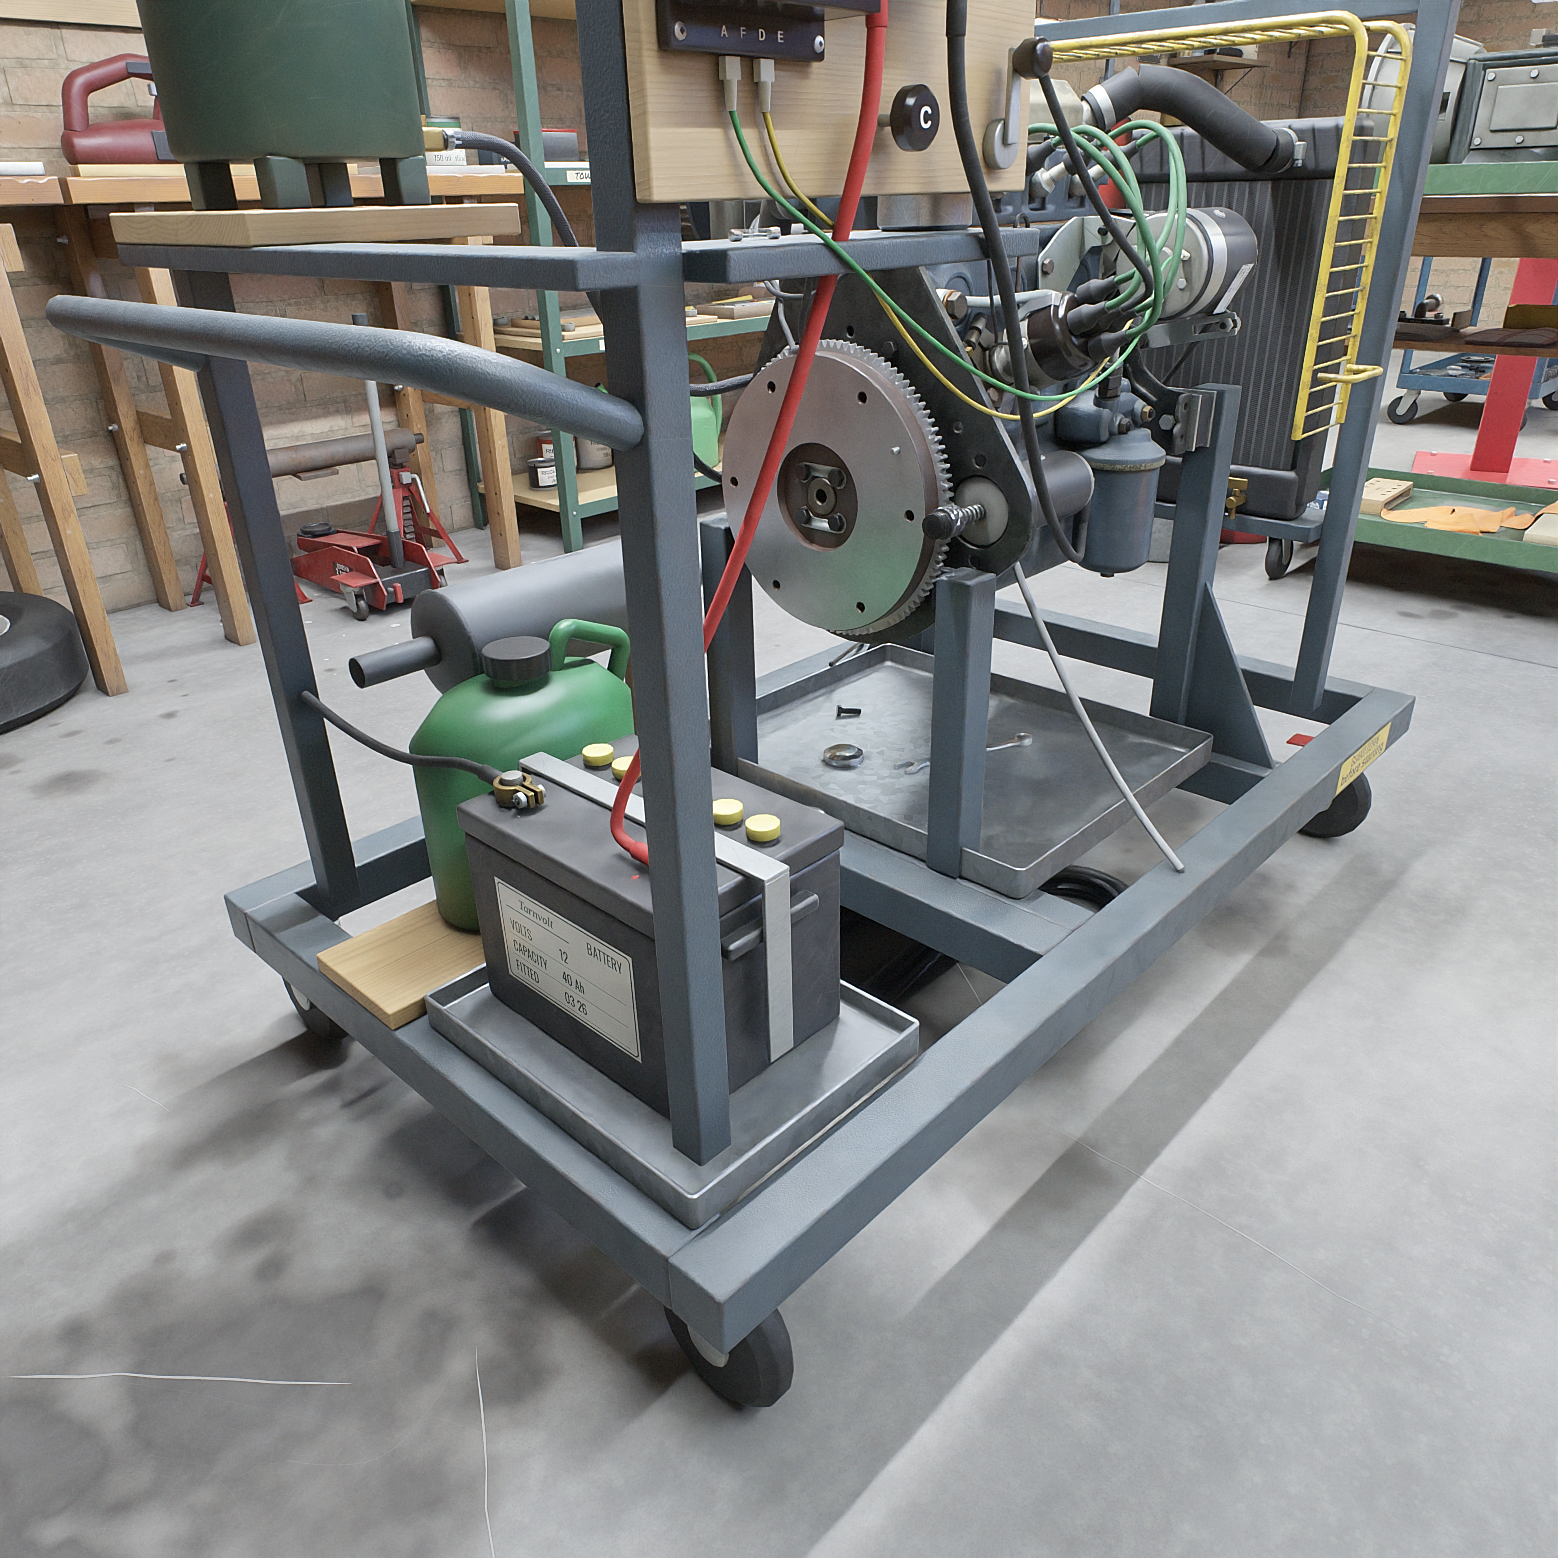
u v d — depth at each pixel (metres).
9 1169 1.099
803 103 0.567
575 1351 0.913
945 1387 0.879
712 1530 0.788
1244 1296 0.944
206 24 0.718
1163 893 1.106
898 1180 0.836
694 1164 0.795
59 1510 0.810
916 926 1.123
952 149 0.655
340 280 2.751
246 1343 0.926
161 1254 1.006
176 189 2.040
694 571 0.625
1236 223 1.122
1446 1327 0.915
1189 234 1.075
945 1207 1.033
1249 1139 1.098
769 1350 0.808
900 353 1.020
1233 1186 1.048
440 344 0.511
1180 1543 0.774
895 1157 0.822
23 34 2.196
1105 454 1.153
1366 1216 1.014
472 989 0.973
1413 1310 0.929
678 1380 0.889
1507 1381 0.873
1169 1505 0.797
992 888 1.114
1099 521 1.182
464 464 3.128
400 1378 0.895
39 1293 0.973
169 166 2.029
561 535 3.111
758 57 0.532
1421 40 1.163
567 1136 0.838
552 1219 1.031
